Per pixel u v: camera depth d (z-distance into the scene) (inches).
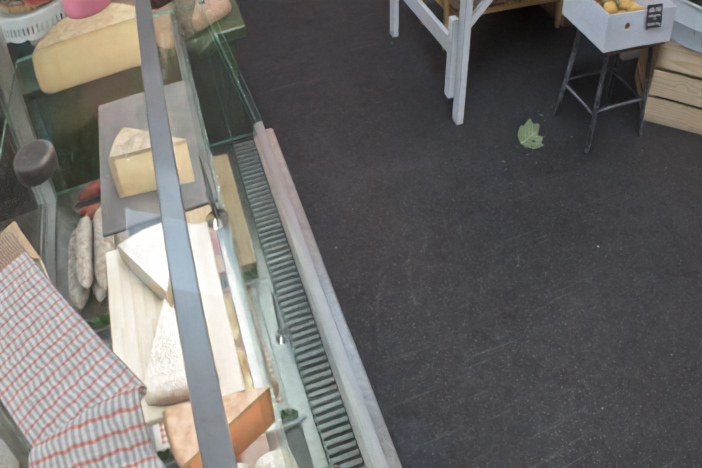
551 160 101.14
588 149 100.81
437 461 68.93
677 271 83.91
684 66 97.76
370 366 77.86
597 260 86.47
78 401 15.40
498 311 81.99
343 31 131.75
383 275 87.31
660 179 96.89
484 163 101.42
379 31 130.98
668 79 100.57
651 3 92.58
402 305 83.73
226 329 30.41
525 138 104.50
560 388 73.62
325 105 114.23
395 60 123.05
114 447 14.05
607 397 72.07
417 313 82.71
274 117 112.78
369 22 133.79
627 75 117.39
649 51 93.61
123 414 14.16
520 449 68.93
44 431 14.81
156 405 27.55
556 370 75.34
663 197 94.07
